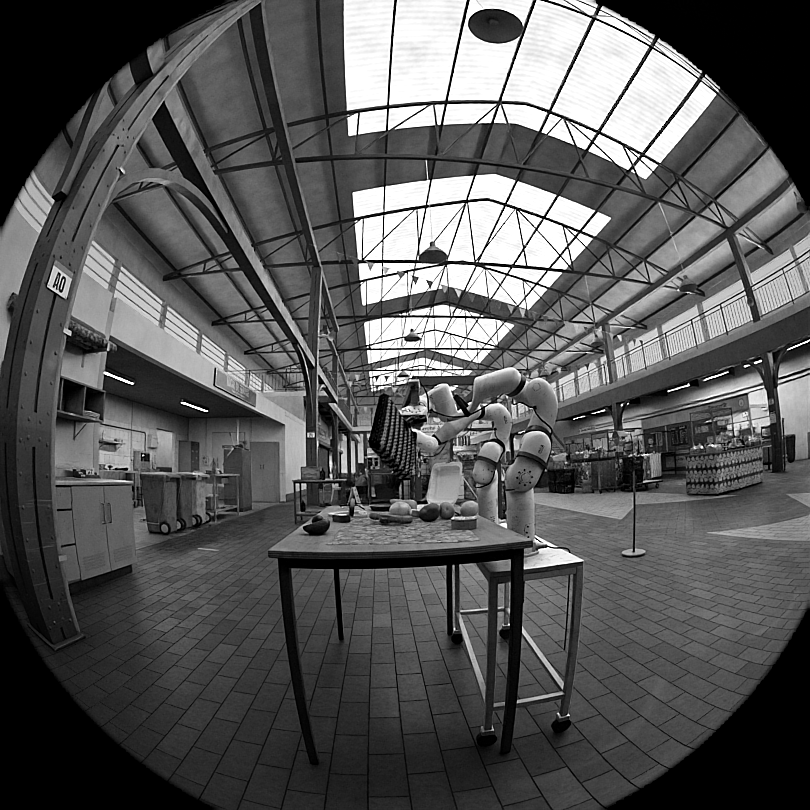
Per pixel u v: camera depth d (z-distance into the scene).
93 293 2.770
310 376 10.607
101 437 6.576
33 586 0.926
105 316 3.037
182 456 10.394
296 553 0.912
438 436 1.924
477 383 1.357
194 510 5.737
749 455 5.779
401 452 1.146
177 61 1.591
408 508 1.492
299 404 16.162
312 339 10.785
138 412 8.225
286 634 0.890
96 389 2.652
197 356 5.461
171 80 1.698
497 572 1.024
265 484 10.673
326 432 23.275
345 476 12.238
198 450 10.992
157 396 7.625
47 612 0.964
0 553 1.161
